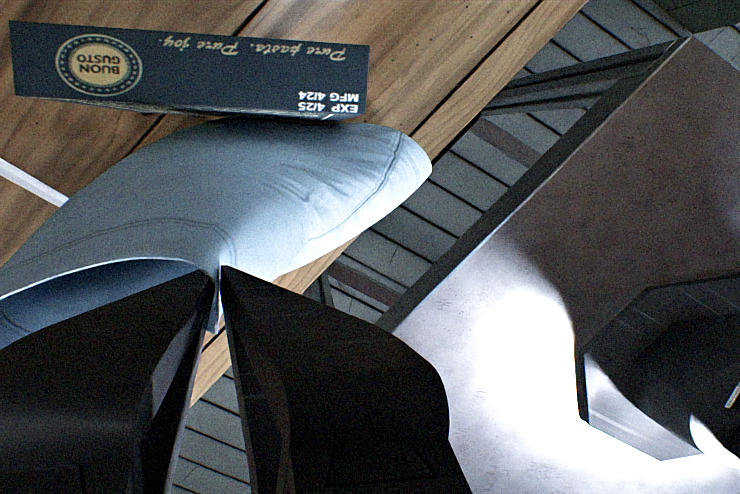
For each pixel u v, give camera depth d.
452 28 0.430
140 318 0.093
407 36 0.427
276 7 0.411
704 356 0.435
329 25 0.419
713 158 0.457
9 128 0.410
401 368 0.076
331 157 0.338
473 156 1.271
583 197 0.452
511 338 0.478
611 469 0.528
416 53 0.432
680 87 0.438
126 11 0.399
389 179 0.366
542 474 0.520
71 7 0.395
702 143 0.452
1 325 0.210
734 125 0.452
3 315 0.212
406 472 0.069
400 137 0.402
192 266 0.207
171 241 0.145
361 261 1.305
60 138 0.416
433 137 0.450
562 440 0.513
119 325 0.088
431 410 0.073
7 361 0.071
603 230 0.462
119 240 0.161
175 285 0.116
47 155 0.418
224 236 0.152
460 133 0.544
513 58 0.442
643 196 0.458
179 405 0.105
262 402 0.109
